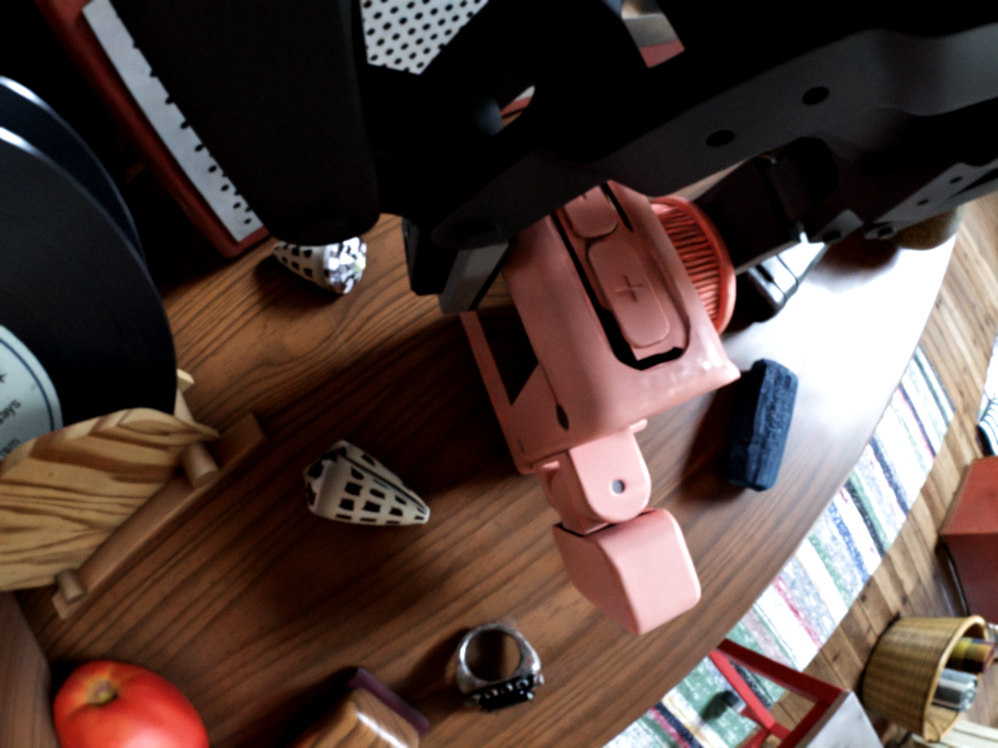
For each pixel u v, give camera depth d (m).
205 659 0.117
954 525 0.949
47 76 0.055
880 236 0.075
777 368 0.163
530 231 0.072
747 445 0.150
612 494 0.079
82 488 0.085
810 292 0.194
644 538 0.075
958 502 1.001
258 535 0.134
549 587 0.144
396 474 0.147
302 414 0.147
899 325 0.203
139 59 0.057
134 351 0.091
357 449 0.131
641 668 0.140
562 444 0.080
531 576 0.144
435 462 0.150
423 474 0.148
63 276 0.062
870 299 0.202
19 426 0.068
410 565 0.140
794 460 0.169
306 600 0.131
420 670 0.131
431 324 0.161
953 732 0.590
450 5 0.106
